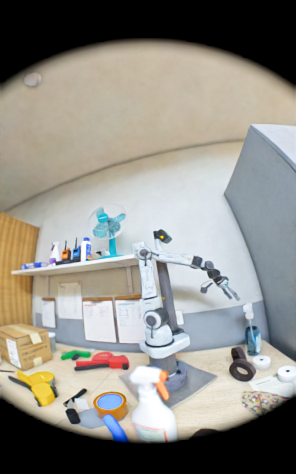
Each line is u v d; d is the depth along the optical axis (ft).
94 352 2.106
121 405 0.711
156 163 3.570
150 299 1.555
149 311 1.508
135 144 3.338
